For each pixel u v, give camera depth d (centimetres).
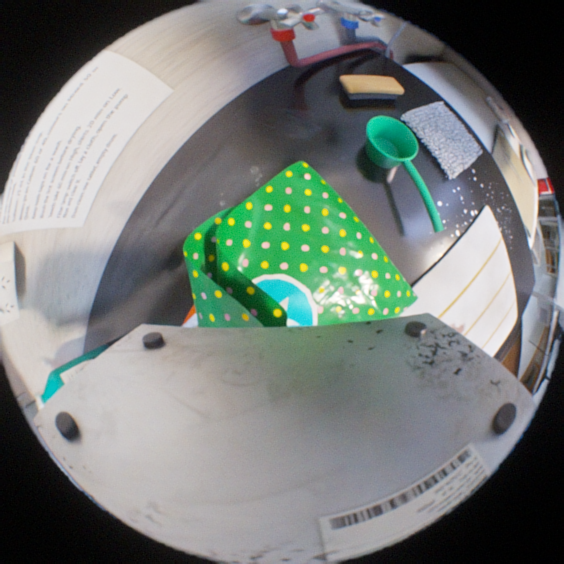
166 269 24.5
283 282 15.4
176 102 14.5
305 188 15.5
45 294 14.8
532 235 13.6
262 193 15.5
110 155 13.6
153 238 24.3
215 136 20.9
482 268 16.3
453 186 16.3
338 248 15.6
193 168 22.0
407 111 15.6
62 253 15.8
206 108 18.8
